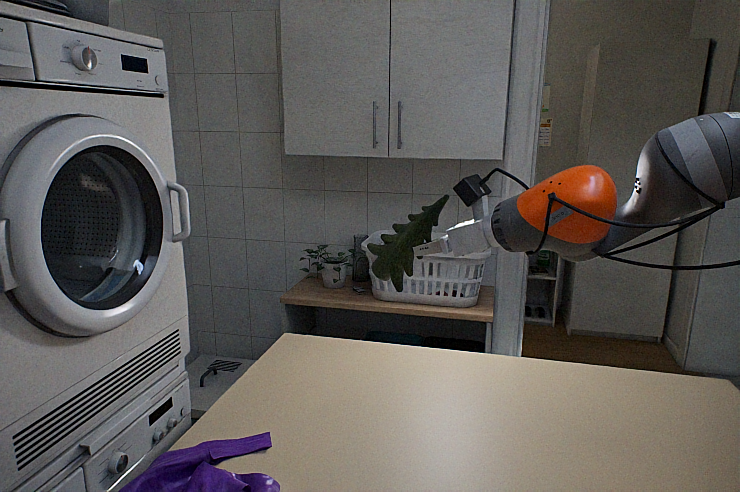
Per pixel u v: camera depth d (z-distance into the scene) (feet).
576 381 4.621
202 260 8.359
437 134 6.205
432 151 6.267
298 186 7.677
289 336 5.519
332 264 7.049
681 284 11.459
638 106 11.083
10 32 2.908
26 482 3.296
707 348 10.762
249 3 7.198
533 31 6.446
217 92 7.610
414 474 3.400
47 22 3.143
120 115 3.773
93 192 4.430
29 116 3.060
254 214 7.952
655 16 12.141
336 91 6.356
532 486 3.304
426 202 7.297
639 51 10.838
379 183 7.385
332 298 6.812
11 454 3.101
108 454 3.957
